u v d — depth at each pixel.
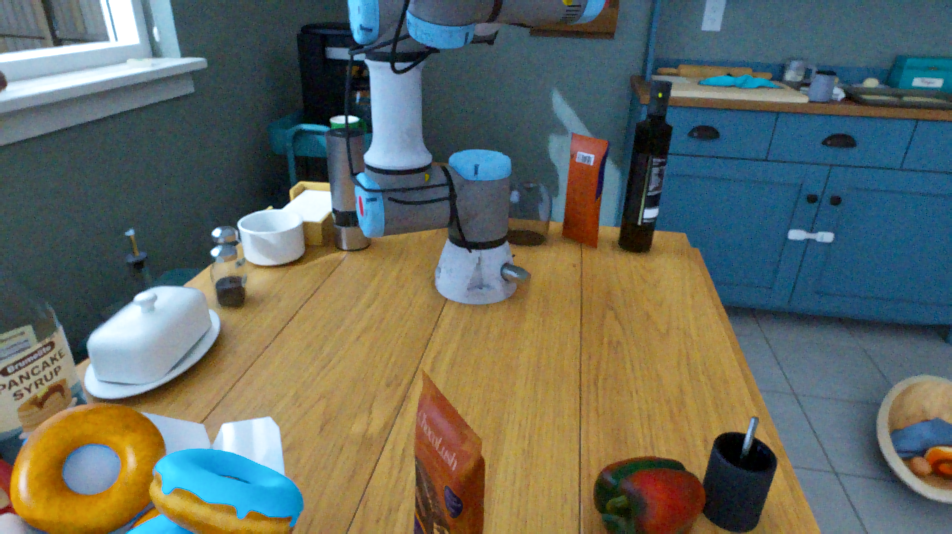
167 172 1.418
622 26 2.258
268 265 0.937
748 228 2.084
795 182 1.983
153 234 1.391
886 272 2.073
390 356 0.736
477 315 0.831
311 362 0.720
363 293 0.878
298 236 0.947
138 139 1.313
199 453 0.396
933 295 2.082
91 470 0.454
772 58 2.224
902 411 1.752
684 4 2.193
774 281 2.146
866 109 1.838
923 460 1.536
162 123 1.385
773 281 2.153
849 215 2.009
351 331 0.784
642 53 2.288
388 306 0.846
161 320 0.674
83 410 0.439
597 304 0.870
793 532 0.518
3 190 1.013
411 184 0.753
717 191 2.045
